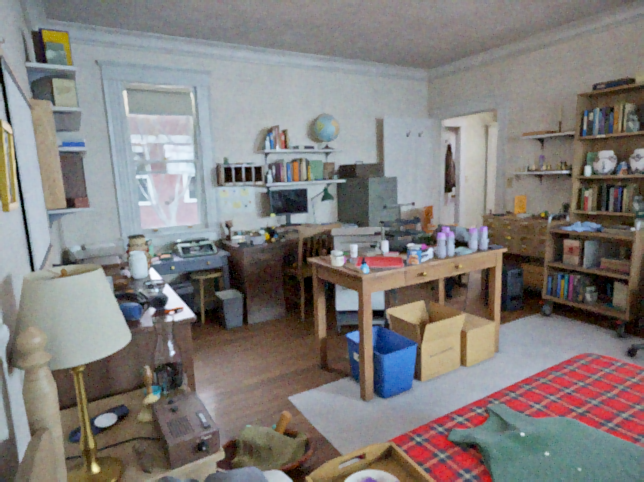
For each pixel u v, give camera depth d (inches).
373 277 94.04
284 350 129.87
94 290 36.11
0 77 53.20
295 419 93.11
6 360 34.06
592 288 139.94
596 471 42.42
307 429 89.31
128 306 61.03
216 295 151.43
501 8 135.92
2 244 38.98
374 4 128.36
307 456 70.22
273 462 75.26
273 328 148.88
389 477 41.80
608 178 151.11
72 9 124.17
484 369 112.40
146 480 39.81
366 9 132.03
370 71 199.88
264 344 135.10
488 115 276.90
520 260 176.56
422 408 95.13
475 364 115.43
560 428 48.85
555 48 163.09
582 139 150.81
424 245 117.28
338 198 198.47
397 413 93.53
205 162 165.51
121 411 51.16
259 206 180.23
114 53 145.58
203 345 136.21
